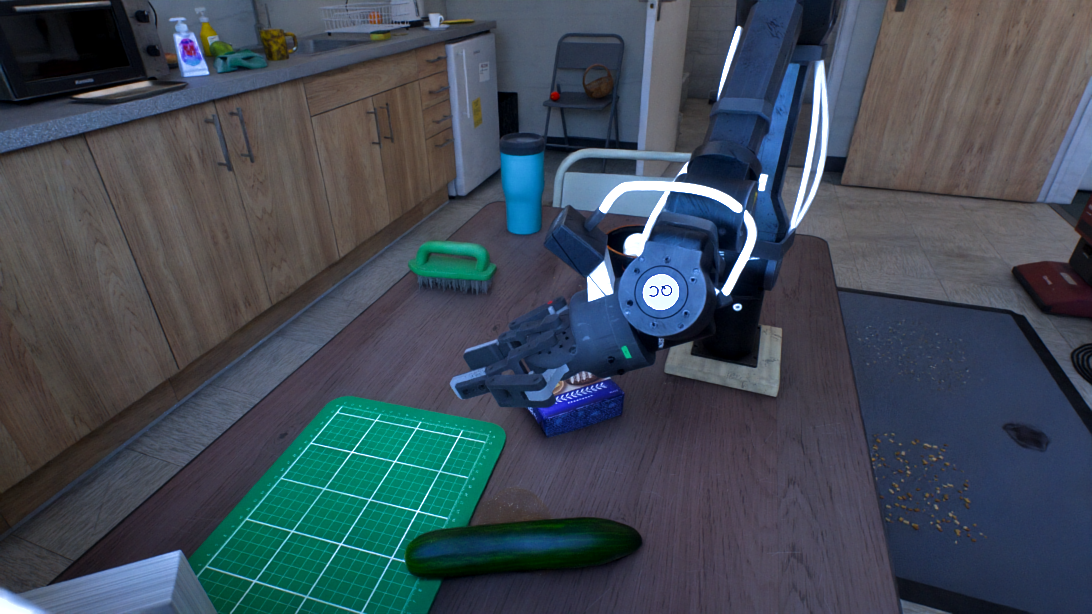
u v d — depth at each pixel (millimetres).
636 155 1326
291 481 567
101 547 511
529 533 467
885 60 3033
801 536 504
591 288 443
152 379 1636
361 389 695
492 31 3939
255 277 1942
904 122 3130
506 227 1114
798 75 581
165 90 1527
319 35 2783
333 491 555
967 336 2021
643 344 462
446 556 457
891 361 1907
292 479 570
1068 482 1456
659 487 554
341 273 2485
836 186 3388
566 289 896
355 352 762
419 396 681
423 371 723
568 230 414
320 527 520
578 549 463
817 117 622
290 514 533
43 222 1315
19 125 1228
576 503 540
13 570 1318
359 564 486
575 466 580
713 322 443
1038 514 1375
